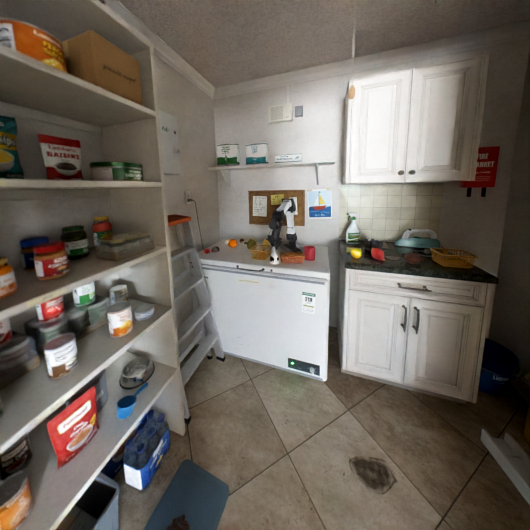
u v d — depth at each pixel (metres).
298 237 1.971
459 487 0.914
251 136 1.994
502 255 1.466
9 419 0.536
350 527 0.815
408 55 1.493
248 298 1.487
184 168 1.669
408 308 1.219
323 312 1.312
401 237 1.673
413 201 1.612
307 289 1.328
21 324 0.778
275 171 1.960
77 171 0.852
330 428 1.148
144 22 1.197
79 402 0.744
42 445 0.761
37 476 0.678
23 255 0.706
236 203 2.145
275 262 1.432
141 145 0.954
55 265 0.645
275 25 1.244
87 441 0.758
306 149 1.838
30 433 0.800
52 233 0.862
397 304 1.237
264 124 1.935
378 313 1.281
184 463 1.015
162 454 1.016
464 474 0.954
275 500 0.890
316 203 1.870
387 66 1.560
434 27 1.292
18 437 0.508
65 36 0.792
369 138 1.367
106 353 0.746
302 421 1.186
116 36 0.798
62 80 0.590
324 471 0.976
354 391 1.350
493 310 1.533
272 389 1.378
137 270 1.075
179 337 1.239
